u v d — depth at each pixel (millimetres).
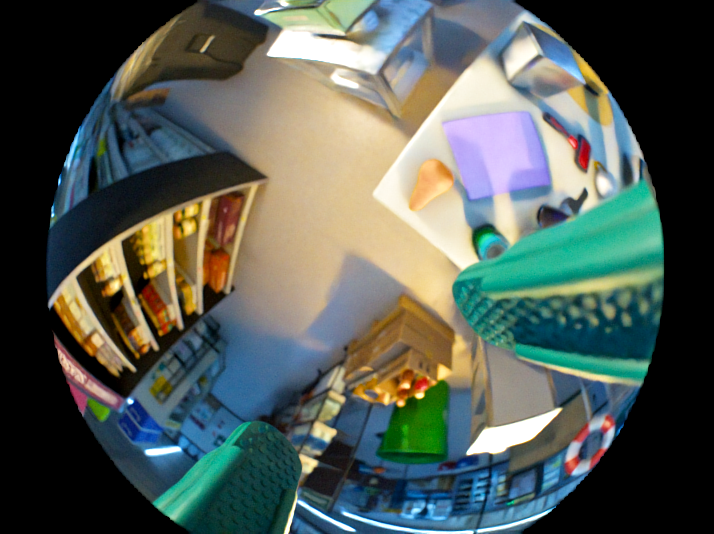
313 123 1049
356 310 1585
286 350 2157
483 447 664
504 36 122
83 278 305
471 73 242
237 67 822
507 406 611
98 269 339
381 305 1498
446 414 1375
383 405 1235
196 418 5418
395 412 1493
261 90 982
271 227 1475
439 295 1329
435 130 343
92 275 430
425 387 958
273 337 2118
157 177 668
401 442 1152
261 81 942
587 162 195
